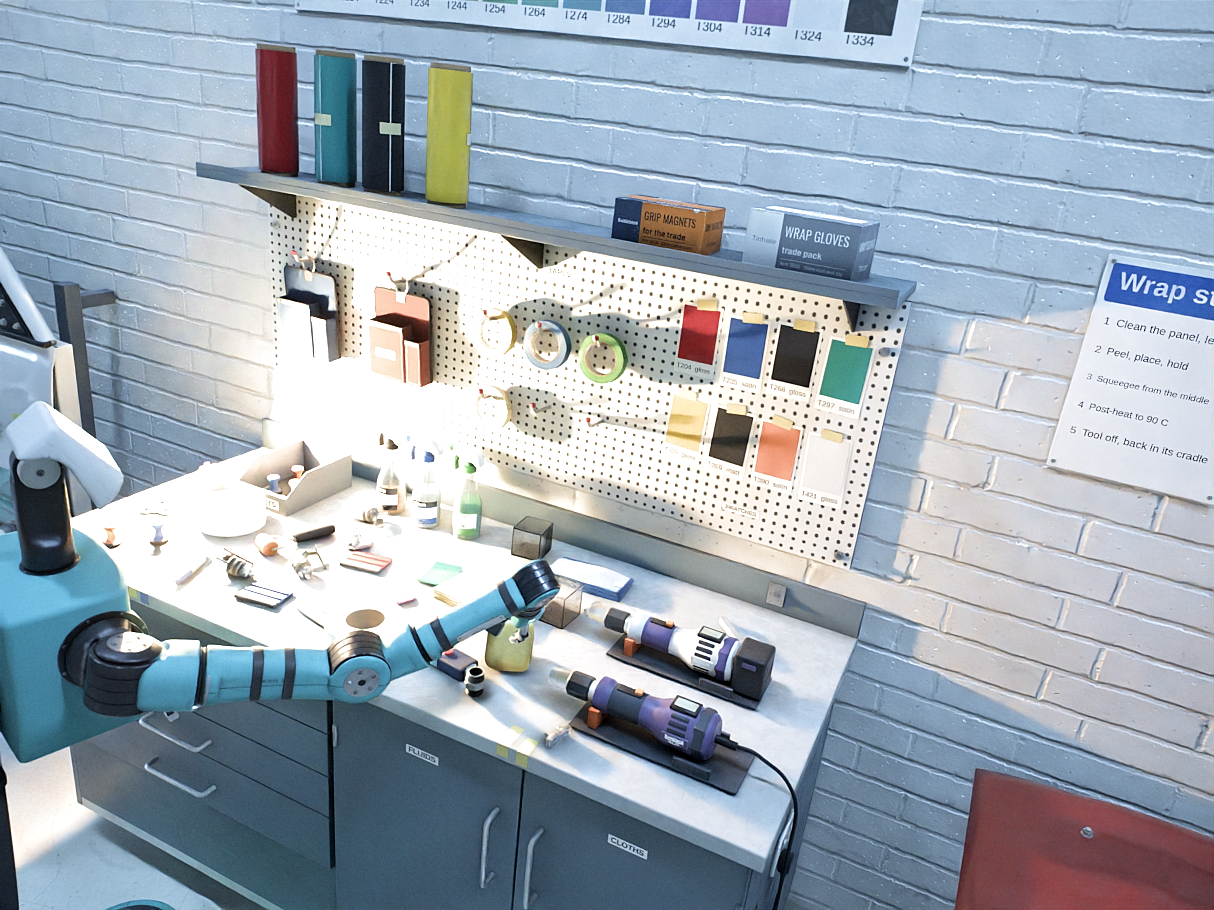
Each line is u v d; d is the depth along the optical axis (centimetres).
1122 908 147.6
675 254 172.5
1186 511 170.5
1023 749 198.3
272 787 194.2
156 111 249.2
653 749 161.2
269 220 241.5
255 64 210.8
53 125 267.8
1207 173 153.4
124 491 305.9
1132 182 158.4
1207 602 173.6
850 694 212.3
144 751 211.8
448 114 193.3
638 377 209.0
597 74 193.3
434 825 174.9
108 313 282.5
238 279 254.8
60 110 264.7
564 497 230.2
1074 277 166.8
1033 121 162.0
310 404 255.4
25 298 249.9
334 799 185.8
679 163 191.5
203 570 201.2
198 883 228.9
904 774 212.6
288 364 254.3
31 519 133.1
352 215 229.6
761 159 184.1
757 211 169.7
